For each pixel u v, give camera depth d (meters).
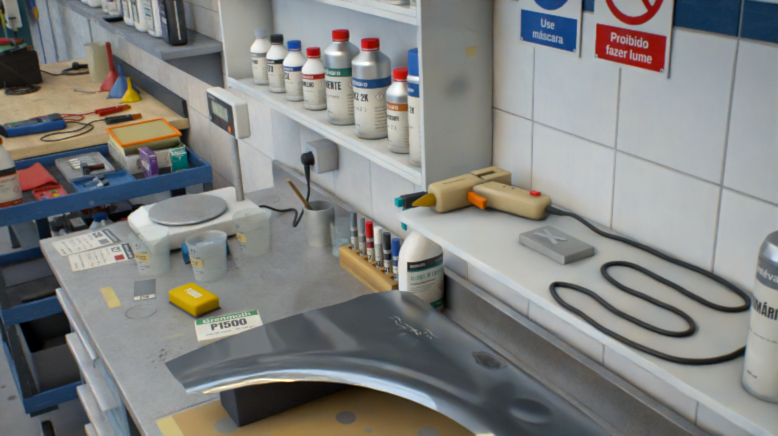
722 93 1.133
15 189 2.595
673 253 1.274
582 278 1.219
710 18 1.122
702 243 1.221
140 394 1.564
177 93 3.346
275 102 2.082
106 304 1.894
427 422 1.451
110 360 1.677
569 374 1.496
